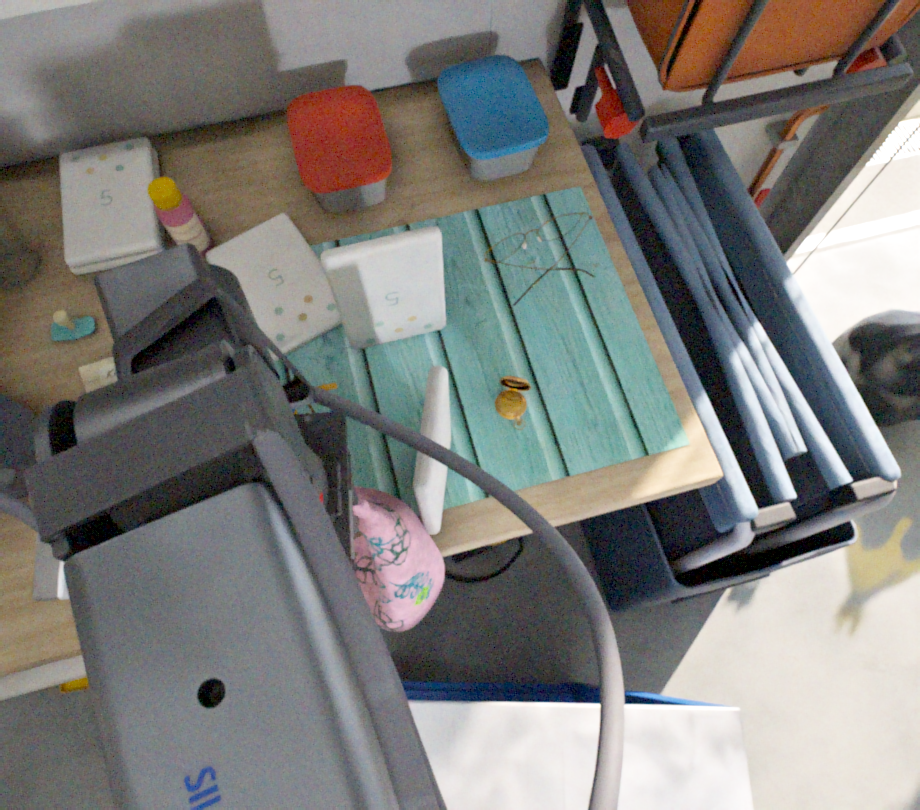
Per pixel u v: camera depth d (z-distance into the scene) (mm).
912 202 1768
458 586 1395
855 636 1354
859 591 1388
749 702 1308
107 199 748
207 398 168
